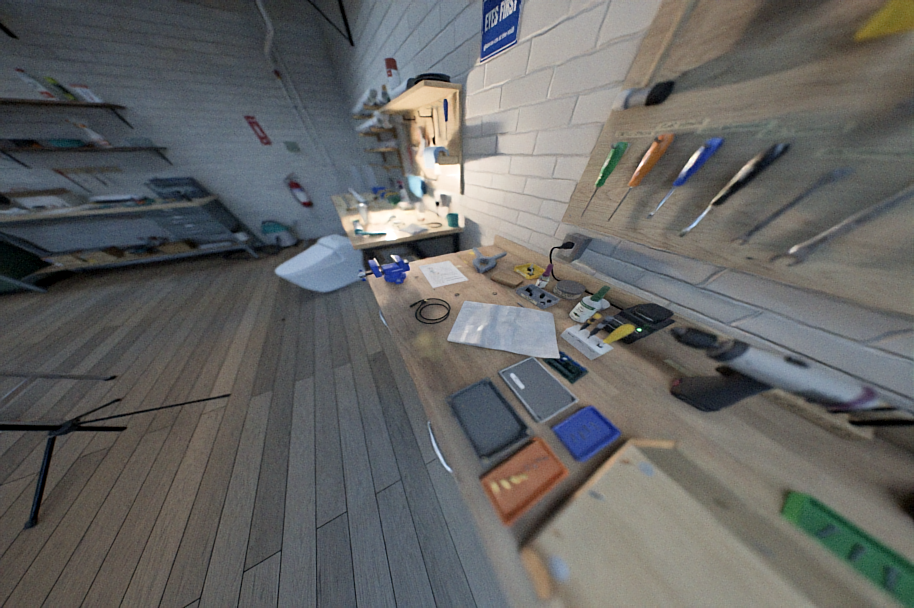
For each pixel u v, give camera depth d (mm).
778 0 250
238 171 2383
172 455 931
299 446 953
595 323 548
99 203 1980
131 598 631
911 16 194
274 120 2211
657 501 252
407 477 858
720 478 213
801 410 348
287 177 2610
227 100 1990
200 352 1415
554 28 467
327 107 2306
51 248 2211
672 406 369
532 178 699
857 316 317
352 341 1481
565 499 272
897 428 308
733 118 312
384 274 718
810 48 248
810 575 183
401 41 964
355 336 1521
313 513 775
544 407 359
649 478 270
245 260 2635
